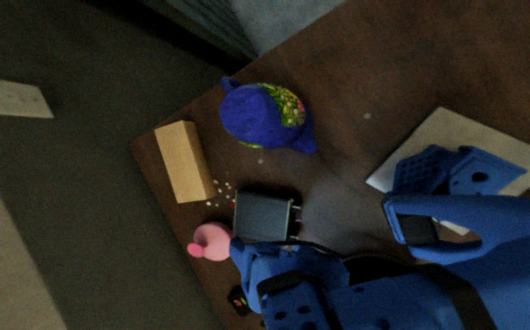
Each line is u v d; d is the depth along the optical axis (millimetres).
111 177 459
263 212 365
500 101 265
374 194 336
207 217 467
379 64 304
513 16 249
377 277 283
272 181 396
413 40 286
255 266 155
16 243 314
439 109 279
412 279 96
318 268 151
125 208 453
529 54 249
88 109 487
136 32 745
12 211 323
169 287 451
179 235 508
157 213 505
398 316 78
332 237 372
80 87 495
